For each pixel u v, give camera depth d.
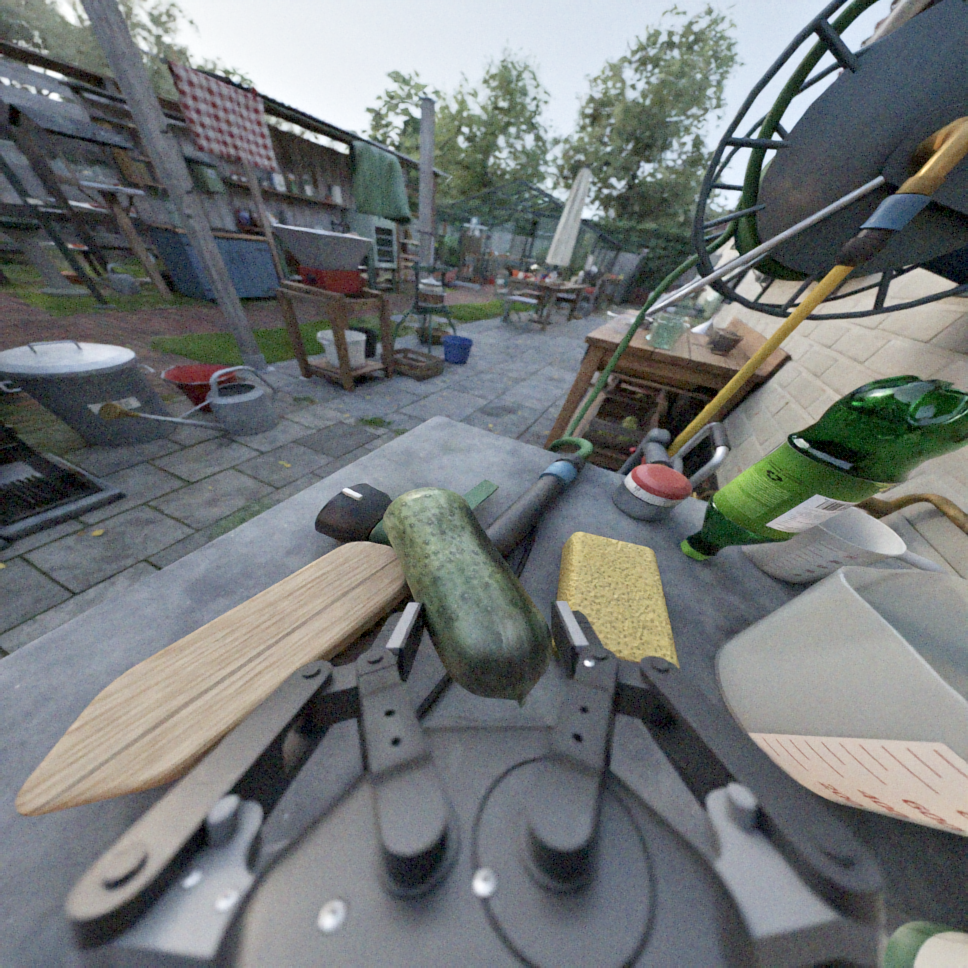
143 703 0.131
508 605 0.143
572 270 7.259
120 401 1.269
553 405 2.467
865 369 0.637
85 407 1.216
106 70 16.136
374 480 0.330
